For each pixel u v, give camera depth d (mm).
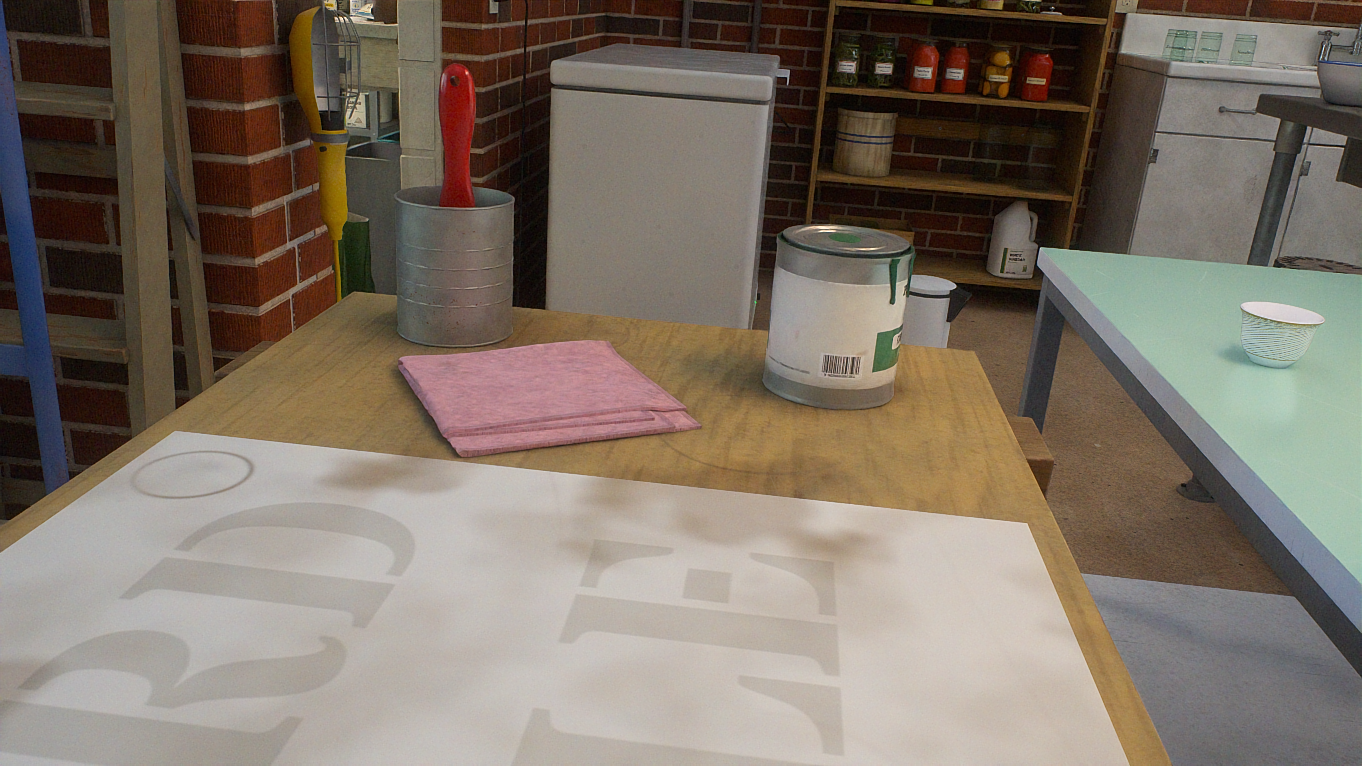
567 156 2604
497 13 2592
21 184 1125
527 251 3157
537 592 568
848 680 513
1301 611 1607
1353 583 663
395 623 532
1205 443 900
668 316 2712
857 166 3838
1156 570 2177
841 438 793
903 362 969
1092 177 4032
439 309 913
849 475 733
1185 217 3469
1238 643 1513
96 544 584
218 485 658
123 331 1375
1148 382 1045
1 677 474
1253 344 1053
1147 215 3480
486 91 2561
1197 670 1443
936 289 3075
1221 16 3803
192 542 592
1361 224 3416
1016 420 885
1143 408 1080
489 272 917
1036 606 588
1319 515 743
